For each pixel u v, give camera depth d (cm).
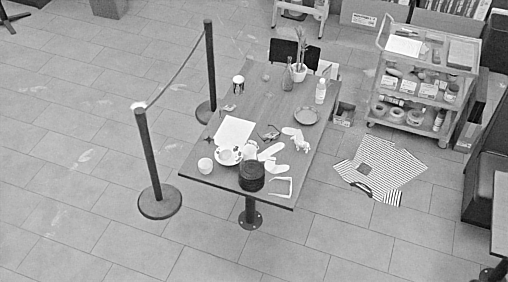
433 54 372.1
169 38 526.8
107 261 348.2
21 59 500.3
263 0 578.9
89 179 397.4
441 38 384.6
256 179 288.9
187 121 442.8
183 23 545.8
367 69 494.8
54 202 381.9
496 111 348.2
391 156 416.3
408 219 374.4
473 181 357.9
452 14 492.2
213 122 337.1
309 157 316.6
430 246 358.8
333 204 383.1
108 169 404.6
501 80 485.3
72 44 518.0
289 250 355.5
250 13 560.3
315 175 402.4
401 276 342.6
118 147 421.0
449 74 403.5
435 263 349.6
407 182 398.4
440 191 392.6
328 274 343.1
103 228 366.5
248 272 343.5
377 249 356.8
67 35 528.7
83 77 482.3
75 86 473.3
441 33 393.5
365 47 519.4
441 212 379.0
